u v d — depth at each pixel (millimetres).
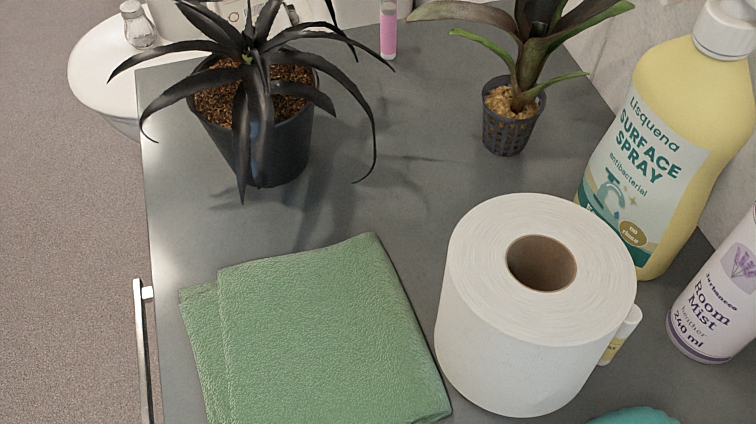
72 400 1239
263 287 458
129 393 1247
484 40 475
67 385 1258
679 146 371
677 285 471
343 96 598
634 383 425
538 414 403
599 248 370
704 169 374
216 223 509
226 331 437
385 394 409
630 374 429
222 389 414
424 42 646
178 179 538
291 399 410
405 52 637
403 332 429
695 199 397
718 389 422
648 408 389
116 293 1384
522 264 400
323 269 467
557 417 412
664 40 494
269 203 521
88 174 1594
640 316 382
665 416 385
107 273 1416
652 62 376
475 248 369
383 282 454
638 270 460
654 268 455
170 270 483
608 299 347
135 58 422
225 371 422
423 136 566
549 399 386
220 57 504
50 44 1910
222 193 528
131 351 1301
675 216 408
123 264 1429
